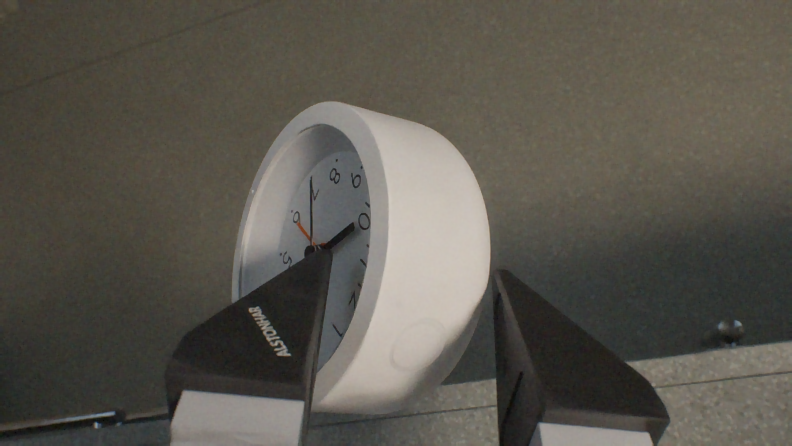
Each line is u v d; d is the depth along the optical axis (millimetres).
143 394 1446
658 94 1191
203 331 130
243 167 1487
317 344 143
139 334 1487
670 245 1126
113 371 1490
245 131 1507
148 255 1528
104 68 1719
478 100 1316
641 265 1136
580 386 130
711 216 1113
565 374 133
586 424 125
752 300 1063
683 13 1207
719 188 1119
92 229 1608
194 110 1576
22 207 1712
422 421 290
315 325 138
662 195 1149
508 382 150
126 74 1685
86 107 1710
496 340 166
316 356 146
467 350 1211
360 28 1457
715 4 1190
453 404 287
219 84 1566
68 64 1772
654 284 1122
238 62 1561
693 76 1176
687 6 1208
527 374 135
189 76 1606
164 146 1585
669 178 1152
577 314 1156
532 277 1199
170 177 1557
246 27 1576
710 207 1117
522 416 135
